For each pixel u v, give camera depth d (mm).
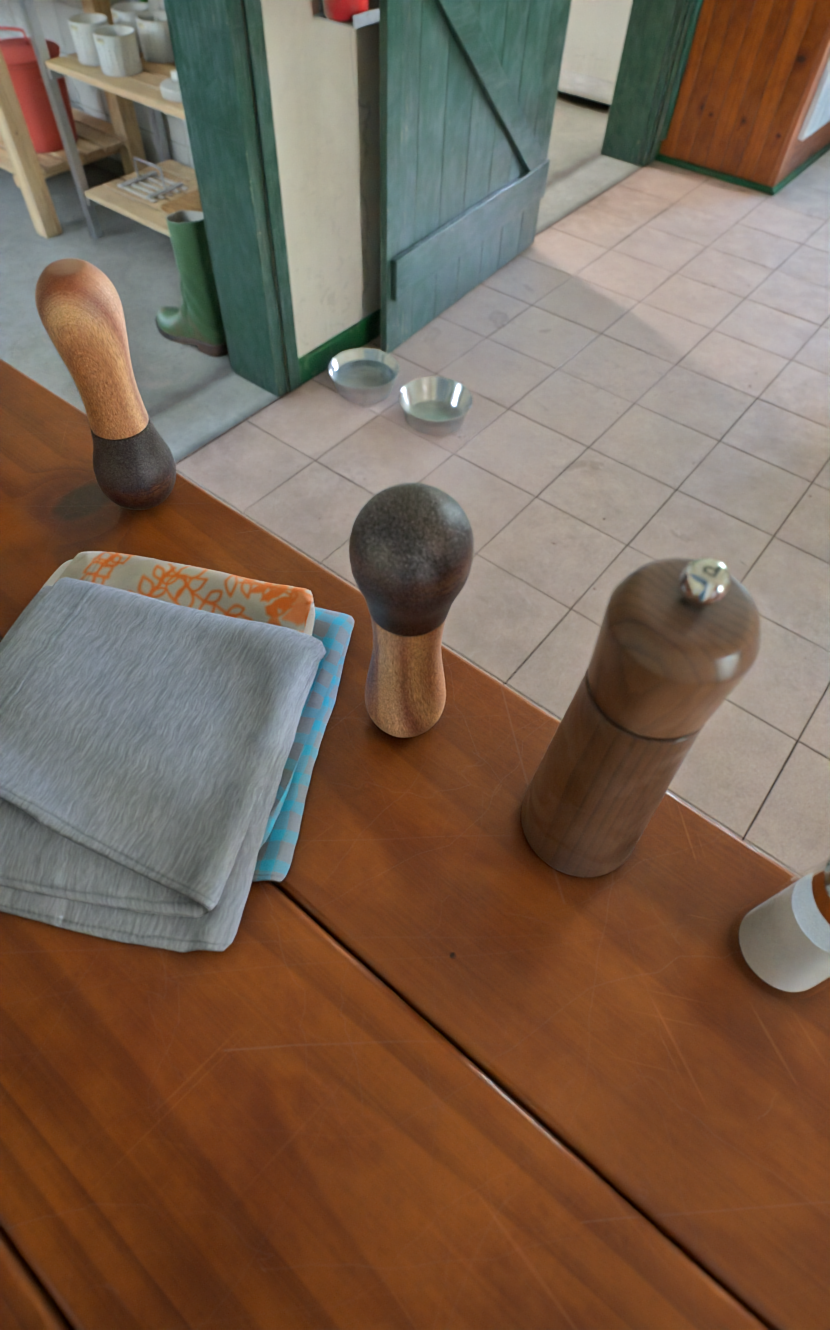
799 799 1333
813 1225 263
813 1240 260
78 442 517
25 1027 296
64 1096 282
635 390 2086
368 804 357
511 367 2143
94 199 2436
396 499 267
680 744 247
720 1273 255
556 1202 266
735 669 212
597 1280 253
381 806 356
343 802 357
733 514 1785
